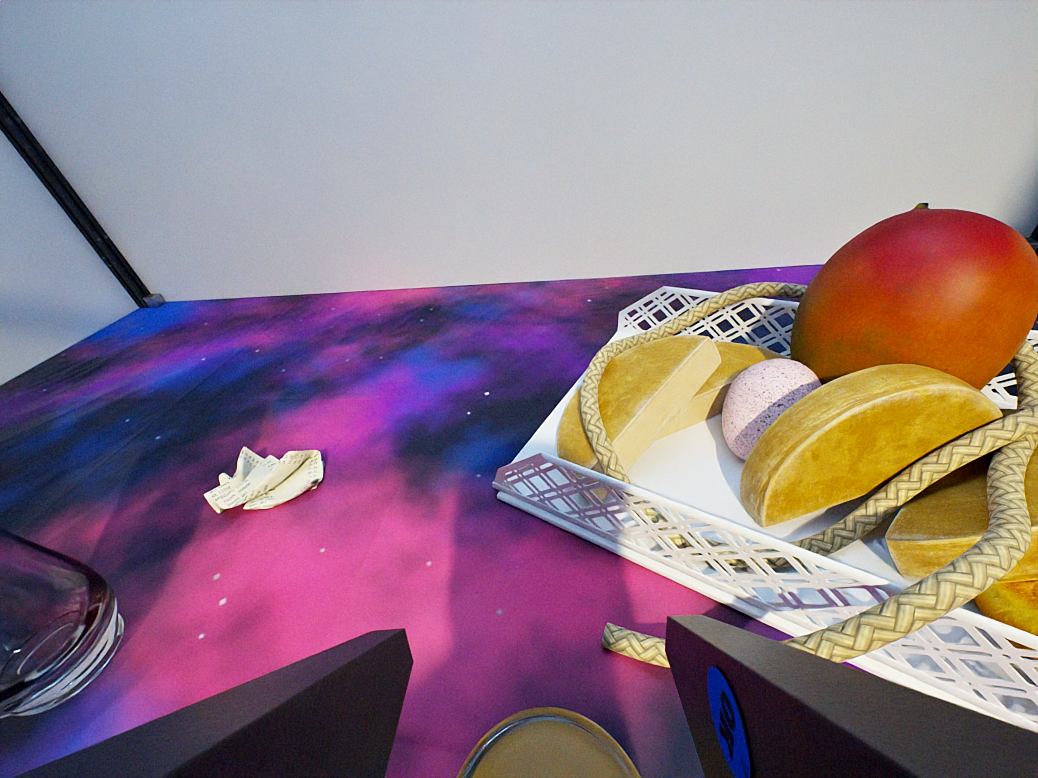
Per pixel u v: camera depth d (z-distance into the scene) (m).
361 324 0.570
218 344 0.581
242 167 0.568
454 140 0.505
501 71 0.456
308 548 0.301
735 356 0.352
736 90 0.434
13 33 0.513
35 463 0.424
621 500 0.239
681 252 0.543
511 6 0.422
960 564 0.163
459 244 0.586
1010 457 0.215
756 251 0.528
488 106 0.478
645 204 0.515
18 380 0.576
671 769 0.186
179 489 0.367
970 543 0.201
